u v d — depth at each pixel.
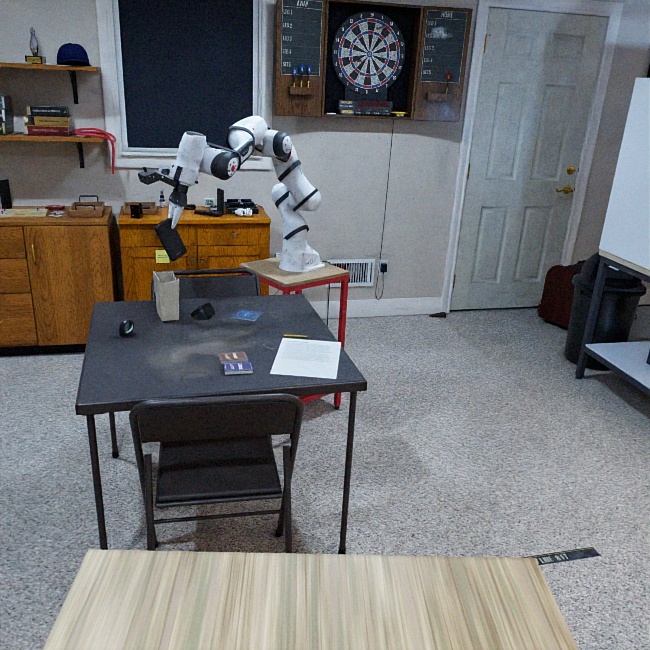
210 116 3.828
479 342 4.195
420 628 1.032
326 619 1.040
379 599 1.085
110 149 3.720
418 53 3.858
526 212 4.580
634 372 3.304
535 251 4.709
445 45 3.851
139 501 2.492
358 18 3.756
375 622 1.039
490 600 1.095
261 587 1.098
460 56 3.880
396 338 4.192
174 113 3.773
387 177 4.211
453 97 3.969
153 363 2.022
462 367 3.812
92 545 2.252
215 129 3.863
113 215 3.880
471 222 4.489
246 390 1.886
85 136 3.445
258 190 4.037
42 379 3.413
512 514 2.526
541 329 4.474
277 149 2.547
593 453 2.979
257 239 3.750
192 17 3.605
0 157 3.612
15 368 3.520
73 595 1.062
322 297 4.425
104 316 2.381
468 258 4.592
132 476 2.642
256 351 2.147
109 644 0.975
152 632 1.000
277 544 2.301
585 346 3.646
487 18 3.967
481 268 4.652
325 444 2.942
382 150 4.133
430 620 1.048
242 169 3.963
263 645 0.987
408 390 3.496
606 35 4.197
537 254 4.723
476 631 1.032
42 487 2.546
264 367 2.033
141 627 1.008
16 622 1.927
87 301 3.603
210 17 3.627
